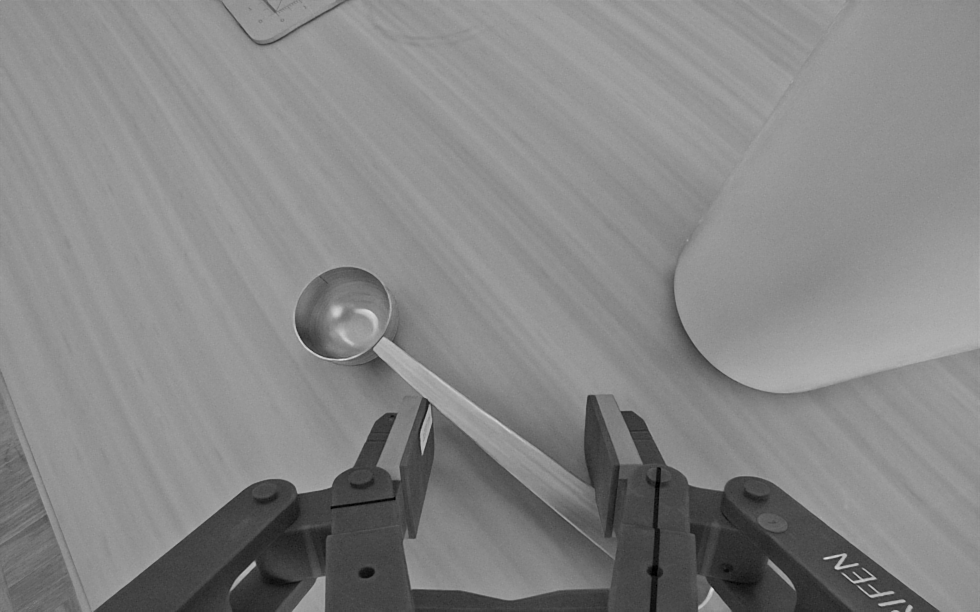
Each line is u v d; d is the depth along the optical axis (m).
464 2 0.210
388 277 0.169
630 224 0.170
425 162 0.183
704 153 0.177
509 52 0.198
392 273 0.169
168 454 0.154
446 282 0.167
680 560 0.069
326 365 0.160
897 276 0.067
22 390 0.164
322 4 0.213
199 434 0.155
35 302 0.176
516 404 0.153
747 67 0.189
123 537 0.146
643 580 0.066
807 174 0.074
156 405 0.159
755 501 0.088
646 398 0.151
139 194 0.189
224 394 0.159
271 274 0.172
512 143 0.183
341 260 0.172
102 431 0.157
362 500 0.092
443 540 0.141
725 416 0.147
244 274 0.173
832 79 0.065
